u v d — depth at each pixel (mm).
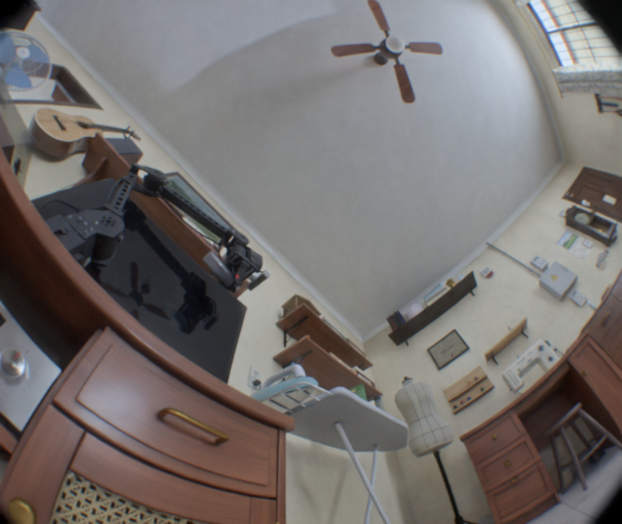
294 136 1742
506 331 1475
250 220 2087
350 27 1214
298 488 659
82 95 916
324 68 1440
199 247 963
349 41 1295
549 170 1723
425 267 2392
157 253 598
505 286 1740
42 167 487
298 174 1904
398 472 1252
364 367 1701
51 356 281
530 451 519
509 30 847
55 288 198
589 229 989
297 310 1395
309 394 632
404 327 2237
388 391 2037
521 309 1456
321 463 859
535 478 382
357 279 2430
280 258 2269
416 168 1876
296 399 651
